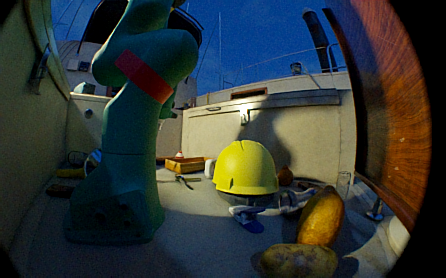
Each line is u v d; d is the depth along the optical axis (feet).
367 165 0.476
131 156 0.645
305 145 1.682
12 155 0.233
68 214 0.501
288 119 1.891
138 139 0.670
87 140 2.127
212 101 5.367
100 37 4.344
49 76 0.699
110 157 0.609
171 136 3.617
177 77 0.752
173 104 3.820
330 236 0.292
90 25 2.963
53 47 0.514
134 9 0.581
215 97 5.281
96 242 0.413
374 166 0.370
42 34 0.268
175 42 0.615
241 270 0.395
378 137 0.344
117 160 0.612
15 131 0.273
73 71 2.941
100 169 0.603
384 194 0.175
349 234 0.356
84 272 0.218
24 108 0.364
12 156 0.233
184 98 6.519
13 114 0.236
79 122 1.990
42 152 0.740
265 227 0.716
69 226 0.415
